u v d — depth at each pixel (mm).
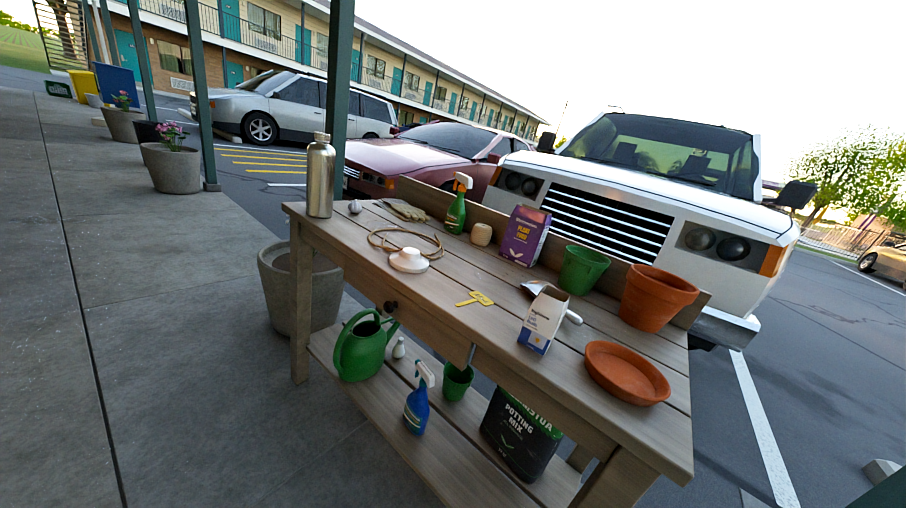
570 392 490
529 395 571
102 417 1056
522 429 927
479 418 1144
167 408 1132
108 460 949
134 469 943
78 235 2019
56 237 1944
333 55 1509
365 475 1076
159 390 1188
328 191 936
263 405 1227
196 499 911
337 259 918
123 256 1920
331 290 1539
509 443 977
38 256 1740
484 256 983
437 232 1103
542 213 964
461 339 630
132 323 1455
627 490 477
